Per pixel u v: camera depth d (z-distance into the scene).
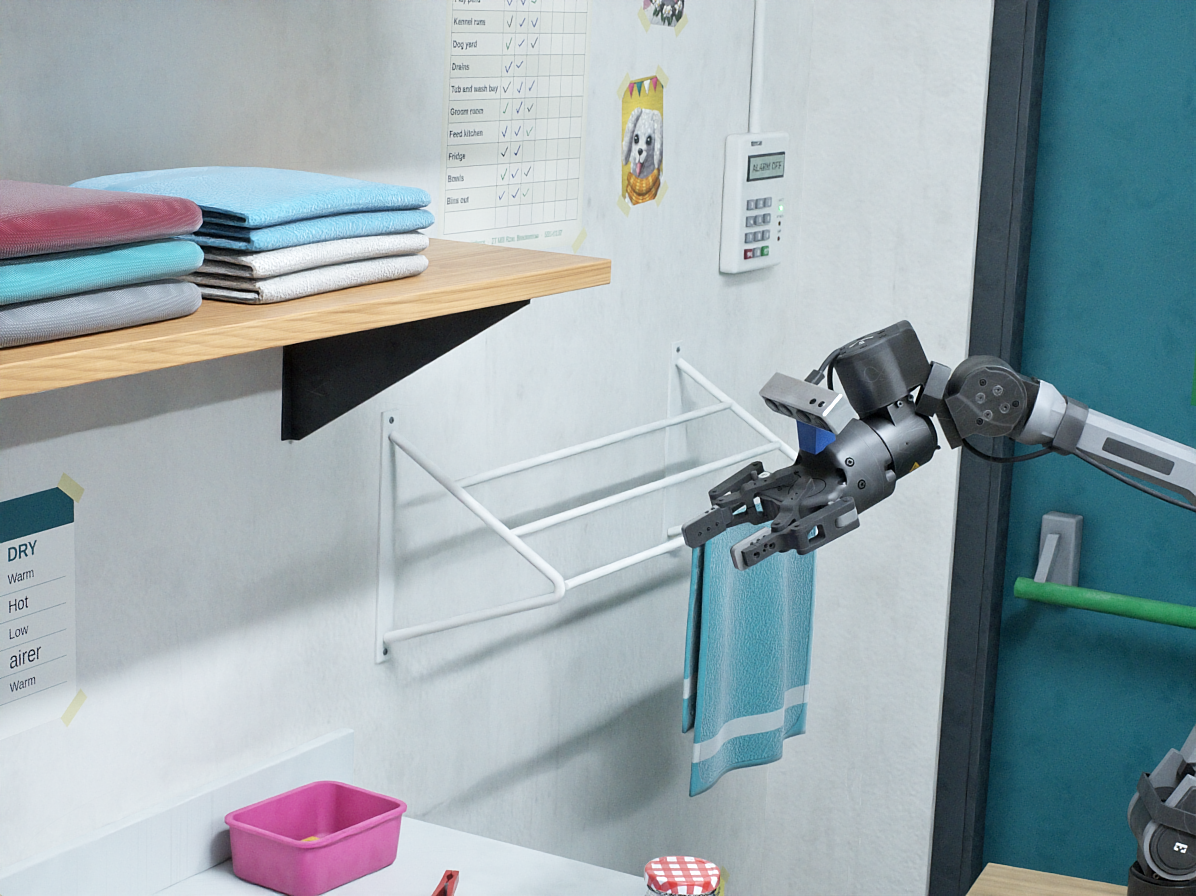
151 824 2.328
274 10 2.348
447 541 2.736
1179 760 2.193
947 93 3.260
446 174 2.634
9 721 2.166
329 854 2.354
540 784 2.989
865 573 3.424
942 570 3.365
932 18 3.255
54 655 2.204
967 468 3.335
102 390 2.213
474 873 2.434
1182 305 3.203
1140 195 3.209
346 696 2.609
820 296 3.396
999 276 3.272
